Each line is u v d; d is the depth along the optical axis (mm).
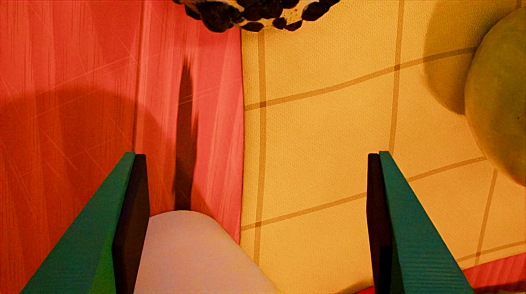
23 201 402
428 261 162
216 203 448
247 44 407
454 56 461
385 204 186
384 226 179
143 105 402
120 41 382
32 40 365
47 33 366
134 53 387
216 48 403
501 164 441
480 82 438
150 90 400
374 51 437
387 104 459
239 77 415
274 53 415
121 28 379
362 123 459
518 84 419
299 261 491
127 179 193
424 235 170
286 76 424
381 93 454
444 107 477
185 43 395
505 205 539
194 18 368
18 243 412
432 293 154
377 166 197
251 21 364
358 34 428
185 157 426
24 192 400
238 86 418
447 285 156
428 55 454
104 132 401
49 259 165
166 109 408
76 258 165
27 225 409
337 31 423
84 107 391
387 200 183
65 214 415
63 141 395
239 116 427
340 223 489
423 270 160
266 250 477
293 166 455
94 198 184
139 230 194
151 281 405
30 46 366
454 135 491
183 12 387
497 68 429
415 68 455
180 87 405
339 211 484
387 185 188
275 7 360
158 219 431
